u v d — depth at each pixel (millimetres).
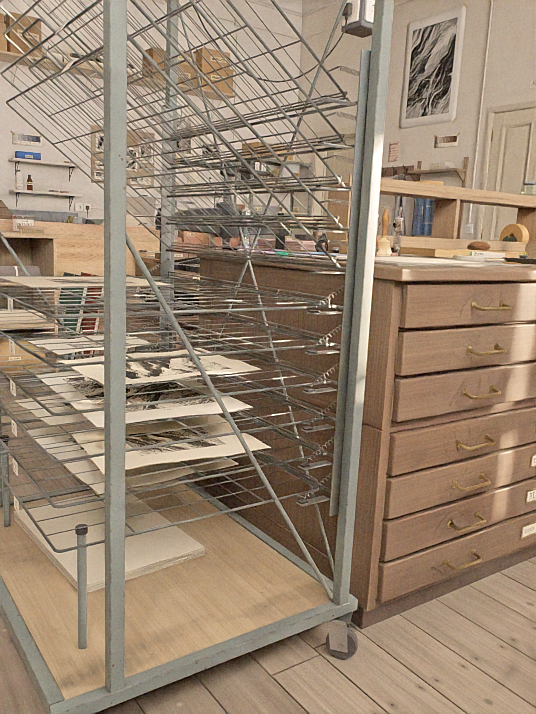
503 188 5943
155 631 1343
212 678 1406
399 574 1569
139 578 1543
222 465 1561
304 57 8140
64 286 1524
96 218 7097
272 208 4633
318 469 1675
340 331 1565
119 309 1030
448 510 1635
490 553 1781
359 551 1559
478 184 6155
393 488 1498
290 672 1437
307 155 8229
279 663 1466
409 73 6753
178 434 1519
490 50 5945
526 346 1699
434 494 1590
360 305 1331
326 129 7893
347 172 7881
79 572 1244
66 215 6854
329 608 1448
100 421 1312
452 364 1538
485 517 1735
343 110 7621
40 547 1664
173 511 1918
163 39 7160
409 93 6770
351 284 1339
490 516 1748
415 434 1508
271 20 7881
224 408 1191
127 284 1652
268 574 1588
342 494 1422
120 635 1142
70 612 1395
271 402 1824
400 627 1623
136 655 1265
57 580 1518
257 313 1857
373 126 1265
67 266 4371
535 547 2011
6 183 6511
